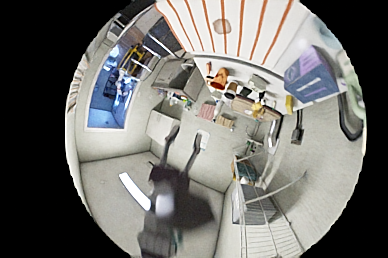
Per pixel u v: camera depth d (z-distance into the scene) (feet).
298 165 1.084
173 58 5.039
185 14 0.268
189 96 5.319
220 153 5.943
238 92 1.850
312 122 0.988
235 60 0.968
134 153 5.184
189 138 6.374
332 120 0.452
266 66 0.758
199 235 1.778
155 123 5.871
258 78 1.034
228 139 5.885
